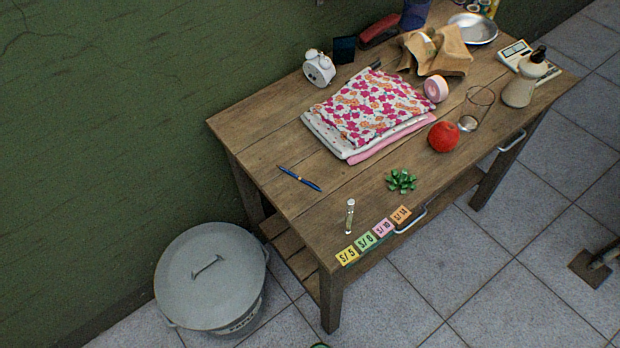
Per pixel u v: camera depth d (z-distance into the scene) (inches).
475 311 58.96
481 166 73.07
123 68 33.26
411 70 45.59
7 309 43.41
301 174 38.28
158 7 31.68
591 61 87.42
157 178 44.43
